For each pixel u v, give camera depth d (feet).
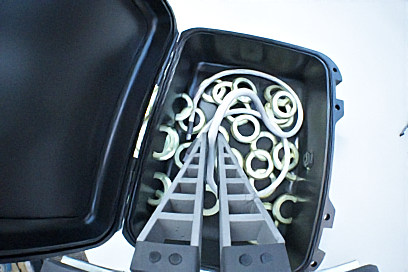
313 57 0.650
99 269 0.174
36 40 0.283
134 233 0.525
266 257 0.181
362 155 0.748
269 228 0.221
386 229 0.638
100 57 0.477
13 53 0.239
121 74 0.573
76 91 0.425
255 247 0.196
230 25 0.965
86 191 0.492
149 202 0.628
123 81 0.588
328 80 0.614
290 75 0.807
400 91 0.816
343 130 0.786
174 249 0.195
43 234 0.315
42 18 0.278
